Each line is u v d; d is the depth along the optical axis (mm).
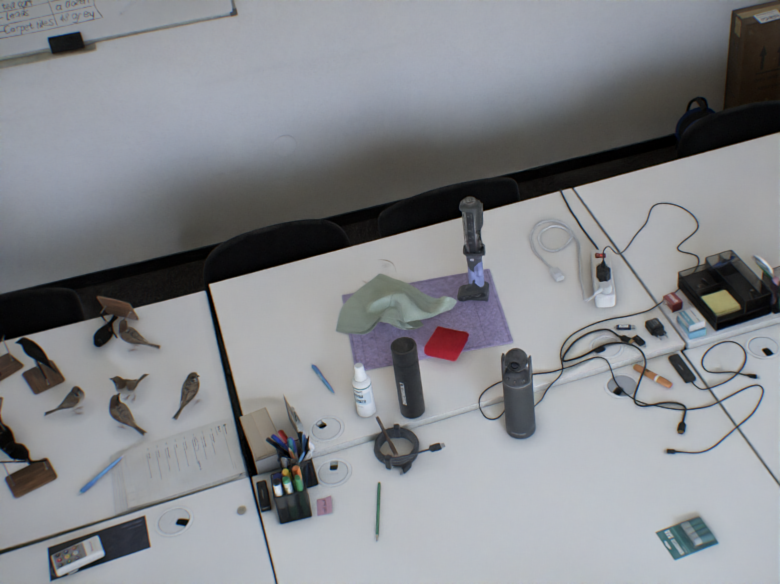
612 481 2927
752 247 3528
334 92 4690
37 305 3602
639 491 2897
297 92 4646
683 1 4881
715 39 5036
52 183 4601
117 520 2987
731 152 3910
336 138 4817
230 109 4613
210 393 3314
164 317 3587
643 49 4966
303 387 3259
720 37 5037
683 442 3004
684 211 3692
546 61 4871
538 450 3025
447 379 3230
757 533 2776
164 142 4622
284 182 4875
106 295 4862
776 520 2799
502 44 4767
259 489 2968
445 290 3513
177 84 4493
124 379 3300
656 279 3457
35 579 2875
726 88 5169
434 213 3824
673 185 3802
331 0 4458
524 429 3033
